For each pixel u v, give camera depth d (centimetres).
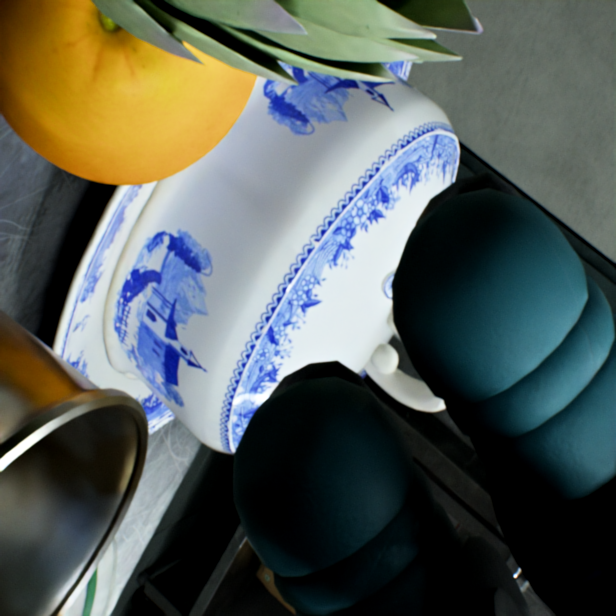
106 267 43.2
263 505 9.8
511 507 10.0
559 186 168.1
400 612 9.9
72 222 41.6
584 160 166.4
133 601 398.5
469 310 9.2
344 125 42.9
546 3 166.1
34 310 42.8
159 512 65.6
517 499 10.0
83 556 27.3
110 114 27.8
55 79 27.5
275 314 42.2
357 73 19.5
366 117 43.3
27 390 22.3
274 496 9.8
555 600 10.1
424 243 9.5
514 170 170.3
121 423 25.2
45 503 27.3
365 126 43.1
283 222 41.8
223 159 42.8
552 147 167.9
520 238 9.3
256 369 43.4
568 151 167.1
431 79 173.6
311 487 9.7
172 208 42.9
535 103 168.2
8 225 38.5
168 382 45.1
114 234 41.8
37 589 27.2
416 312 9.5
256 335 42.4
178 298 43.1
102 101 27.6
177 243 42.9
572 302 9.4
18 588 27.2
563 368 9.3
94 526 27.1
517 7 167.7
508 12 168.3
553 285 9.3
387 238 44.2
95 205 42.2
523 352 9.3
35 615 27.2
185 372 44.0
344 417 9.9
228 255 42.2
